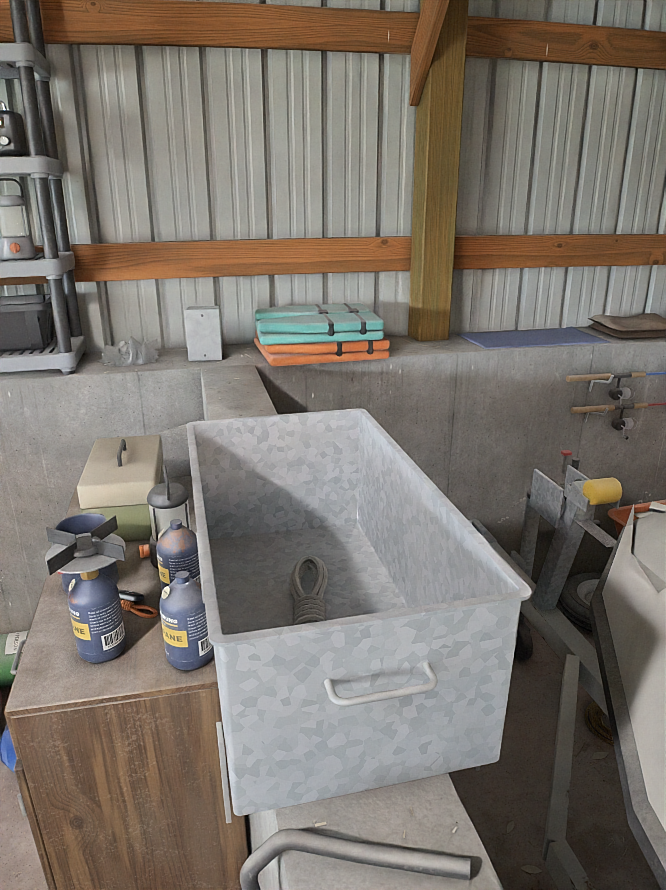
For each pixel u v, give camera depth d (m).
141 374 2.289
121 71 2.273
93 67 2.248
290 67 2.389
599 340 2.714
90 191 2.409
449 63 2.337
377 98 2.492
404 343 2.676
